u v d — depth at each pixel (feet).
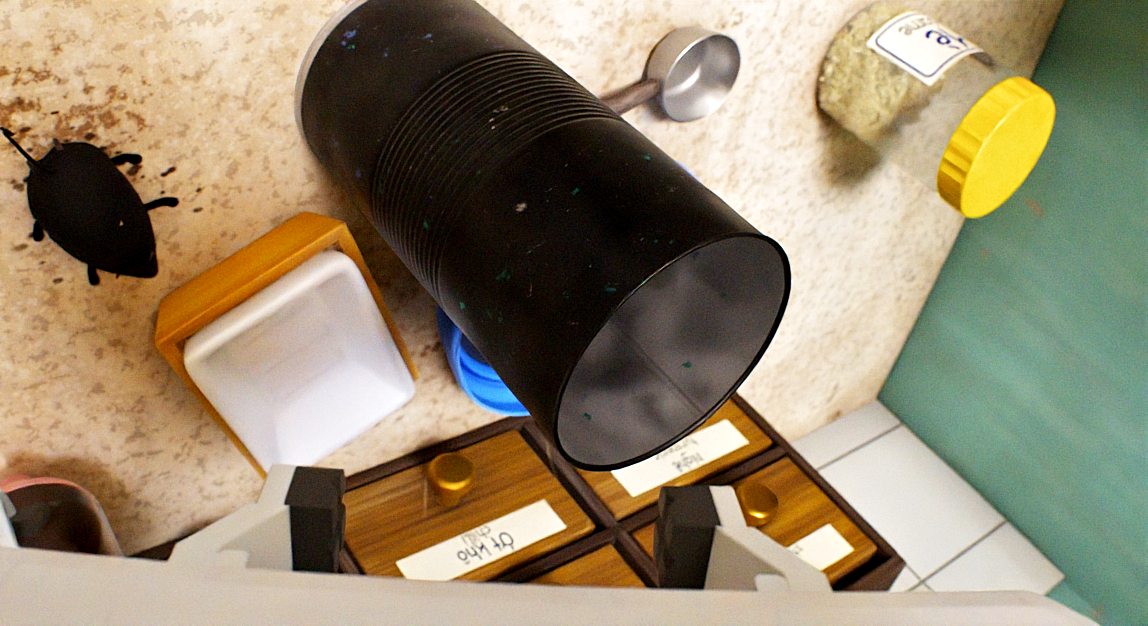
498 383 2.078
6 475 1.510
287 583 0.508
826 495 2.235
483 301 1.124
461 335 1.957
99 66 1.204
